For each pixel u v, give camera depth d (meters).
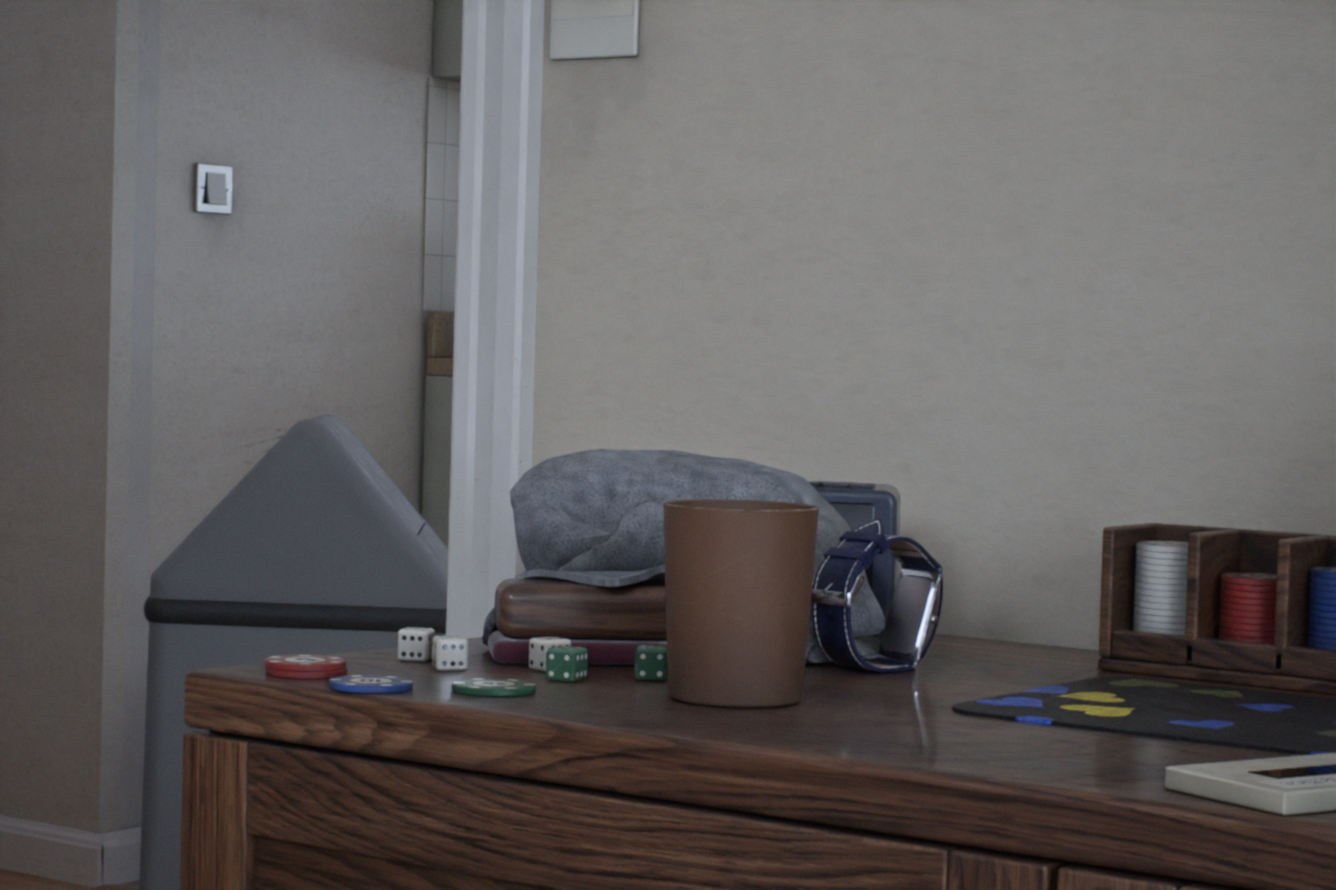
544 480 1.453
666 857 1.139
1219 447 1.485
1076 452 1.536
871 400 1.614
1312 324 1.453
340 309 5.053
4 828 4.747
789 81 1.645
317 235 4.993
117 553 4.627
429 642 1.364
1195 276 1.492
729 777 1.119
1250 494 1.475
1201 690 1.329
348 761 1.243
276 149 4.896
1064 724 1.201
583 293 1.739
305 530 3.258
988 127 1.566
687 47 1.689
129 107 4.603
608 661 1.367
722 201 1.675
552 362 1.754
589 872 1.162
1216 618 1.399
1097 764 1.094
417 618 3.262
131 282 4.625
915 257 1.595
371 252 5.115
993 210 1.565
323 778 1.252
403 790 1.223
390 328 5.168
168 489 4.717
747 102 1.663
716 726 1.169
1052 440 1.545
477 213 1.776
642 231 1.711
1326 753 1.132
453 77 5.225
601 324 1.731
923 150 1.591
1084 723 1.201
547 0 1.753
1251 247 1.473
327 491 3.259
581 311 1.740
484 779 1.197
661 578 1.402
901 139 1.600
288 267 4.935
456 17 5.191
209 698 1.294
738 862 1.117
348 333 5.073
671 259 1.698
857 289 1.619
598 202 1.731
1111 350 1.522
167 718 3.255
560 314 1.750
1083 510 1.534
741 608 1.221
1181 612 1.400
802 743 1.127
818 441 1.636
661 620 1.371
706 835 1.127
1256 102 1.470
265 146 4.873
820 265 1.634
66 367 4.654
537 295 1.761
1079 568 1.536
